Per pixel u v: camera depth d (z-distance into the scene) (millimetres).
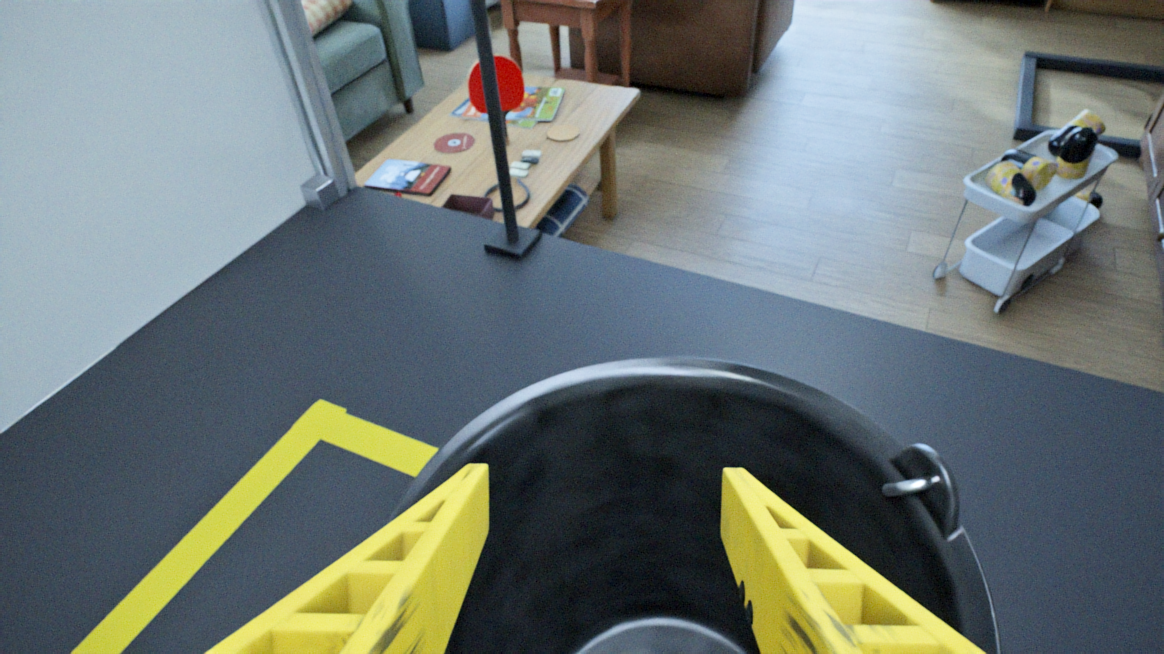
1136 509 682
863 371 826
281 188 1089
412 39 2979
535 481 495
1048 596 625
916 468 398
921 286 2186
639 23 2970
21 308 809
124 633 642
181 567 687
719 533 550
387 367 869
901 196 2538
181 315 959
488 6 4025
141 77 859
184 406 839
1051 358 1947
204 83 933
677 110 3089
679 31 2920
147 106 875
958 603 361
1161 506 683
